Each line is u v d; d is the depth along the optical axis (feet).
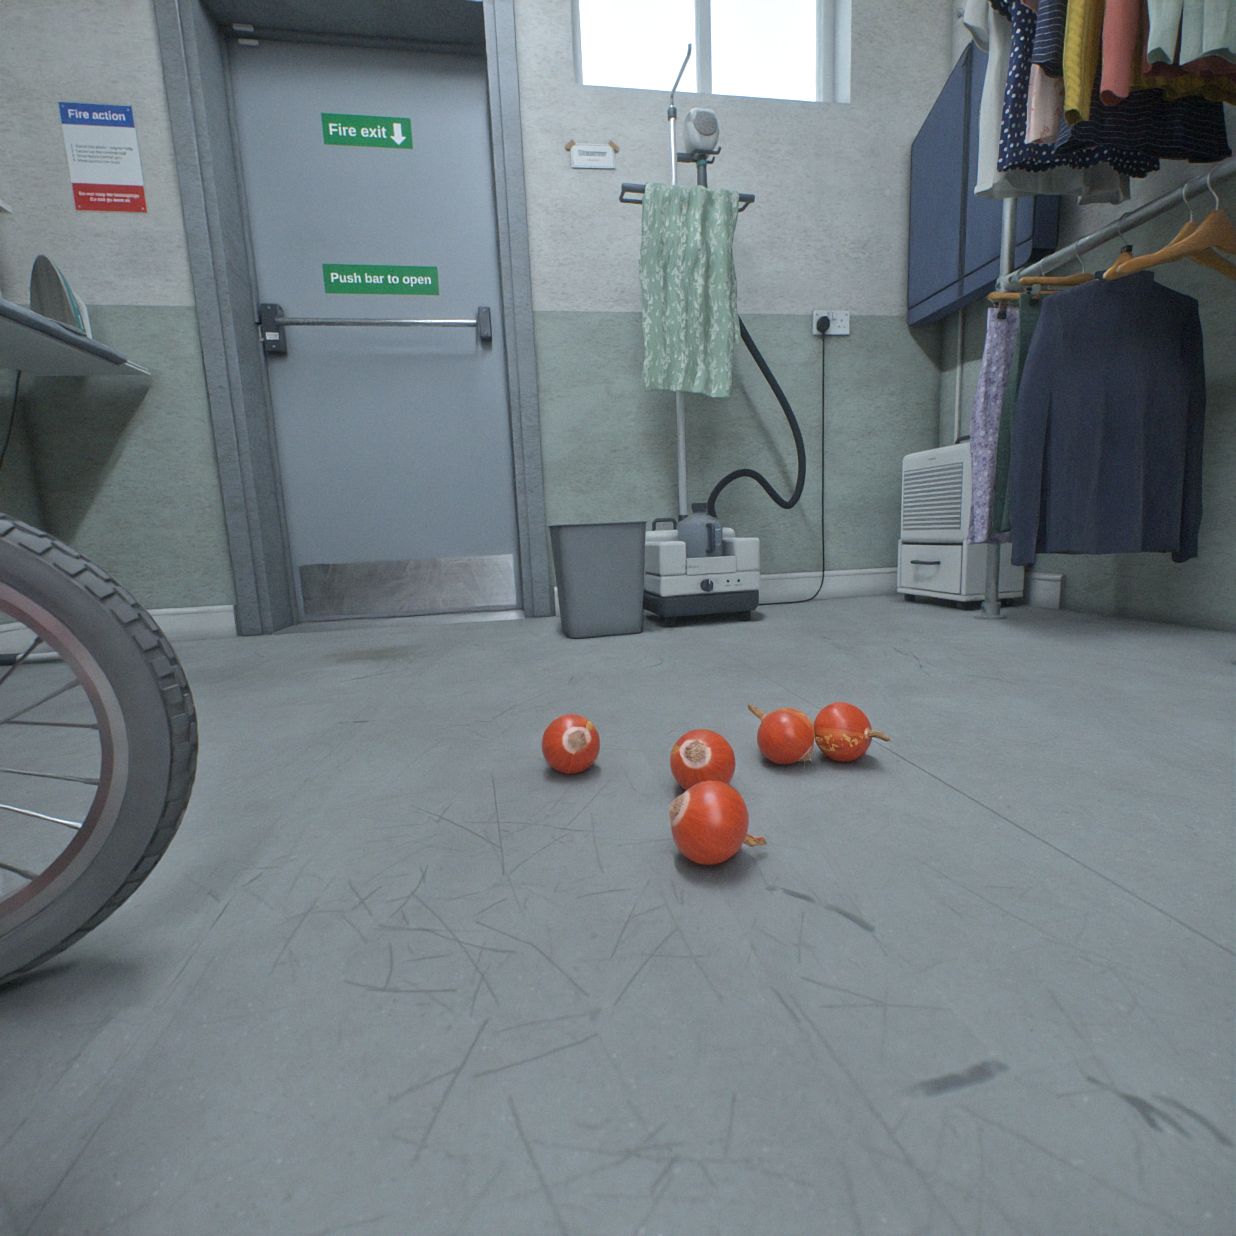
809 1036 1.150
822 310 7.243
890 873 1.668
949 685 3.507
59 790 2.516
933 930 1.430
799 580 7.657
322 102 6.708
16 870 1.338
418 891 1.680
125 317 6.122
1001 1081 1.041
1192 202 4.711
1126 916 1.450
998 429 4.941
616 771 2.461
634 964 1.361
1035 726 2.770
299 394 7.077
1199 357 4.440
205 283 6.141
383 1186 0.915
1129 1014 1.168
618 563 5.547
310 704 3.702
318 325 6.718
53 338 4.874
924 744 2.609
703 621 6.311
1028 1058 1.083
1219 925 1.405
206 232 6.082
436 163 6.974
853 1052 1.111
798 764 2.451
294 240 6.850
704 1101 1.028
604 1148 0.957
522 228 6.550
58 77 5.762
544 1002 1.262
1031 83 4.253
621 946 1.422
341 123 6.764
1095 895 1.534
